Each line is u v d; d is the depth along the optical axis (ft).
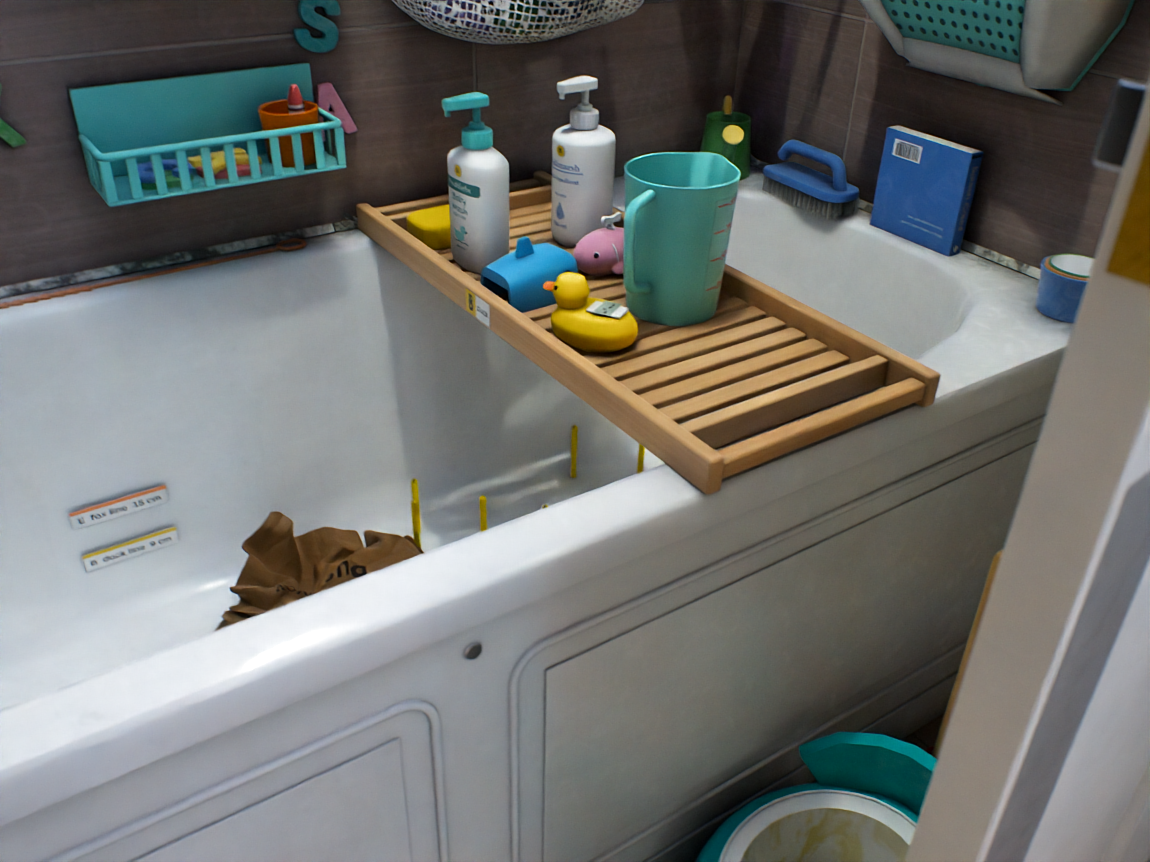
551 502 4.863
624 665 2.895
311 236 4.219
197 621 4.110
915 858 1.748
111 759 2.006
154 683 2.084
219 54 3.694
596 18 4.322
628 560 2.649
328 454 4.438
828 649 3.554
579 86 3.738
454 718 2.590
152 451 3.987
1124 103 1.259
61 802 2.022
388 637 2.284
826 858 3.586
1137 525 1.369
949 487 3.513
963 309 3.903
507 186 3.652
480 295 3.480
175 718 2.050
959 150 3.983
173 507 4.125
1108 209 3.708
